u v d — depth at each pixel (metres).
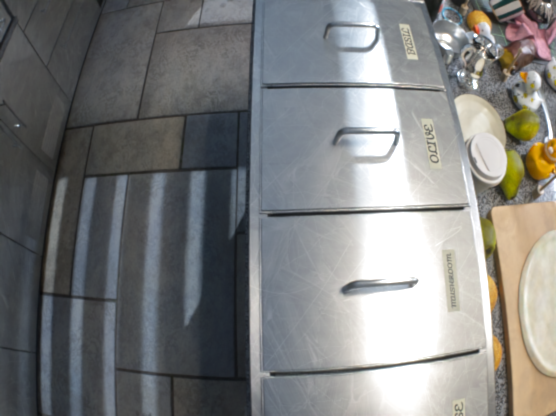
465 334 0.398
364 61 0.524
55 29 1.490
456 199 0.454
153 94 1.863
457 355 0.458
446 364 0.387
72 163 1.734
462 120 0.734
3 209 1.175
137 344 1.452
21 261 1.290
